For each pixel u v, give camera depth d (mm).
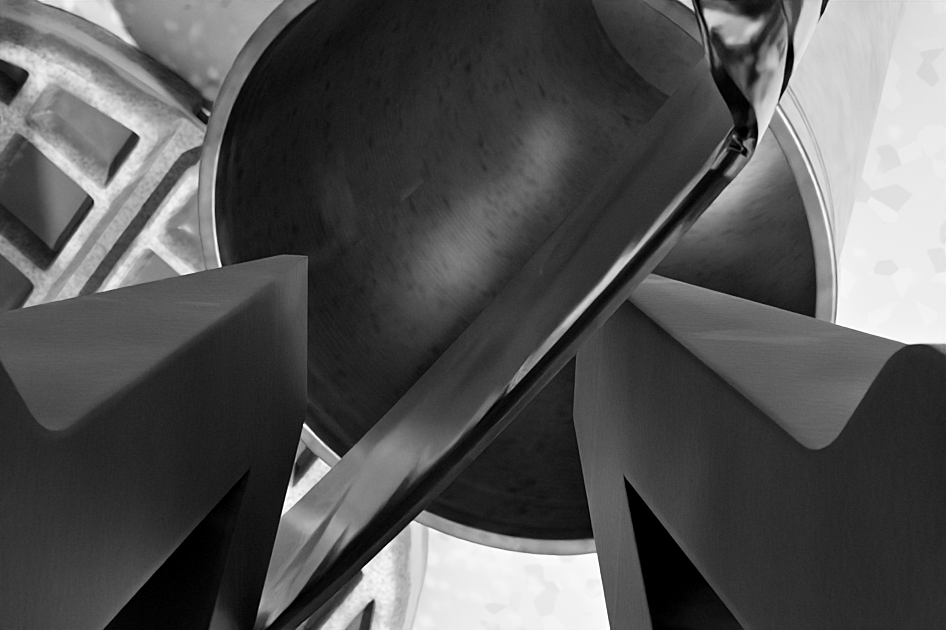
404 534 371
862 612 76
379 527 113
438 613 393
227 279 125
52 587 83
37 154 365
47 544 82
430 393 135
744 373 99
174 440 102
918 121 324
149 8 360
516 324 121
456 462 107
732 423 96
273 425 128
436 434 118
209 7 356
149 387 97
